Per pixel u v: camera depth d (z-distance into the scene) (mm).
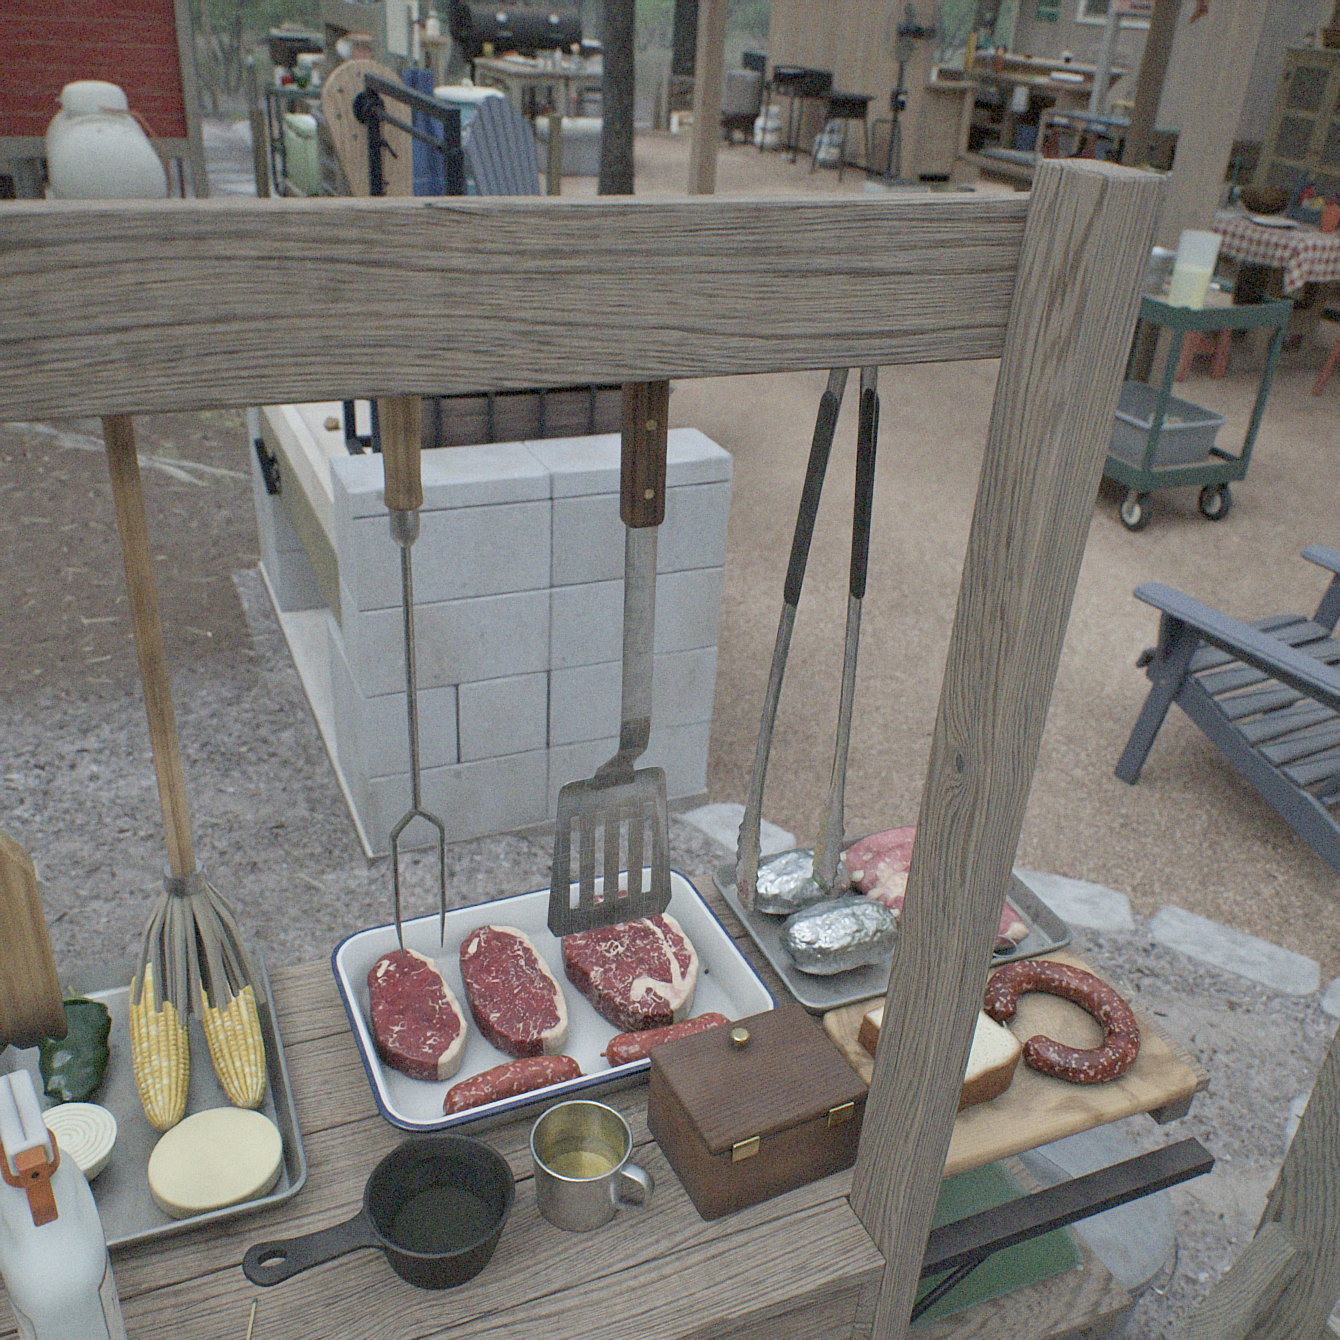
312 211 574
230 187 10435
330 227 580
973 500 5071
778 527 4713
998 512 778
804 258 679
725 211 650
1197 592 4407
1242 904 2900
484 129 4657
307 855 2870
